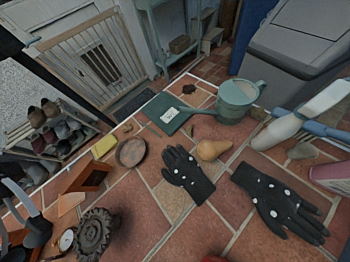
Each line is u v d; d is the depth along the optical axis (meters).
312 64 0.407
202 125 0.414
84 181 0.319
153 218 0.303
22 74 0.821
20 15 0.752
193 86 0.522
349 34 0.347
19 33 0.788
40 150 0.973
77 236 0.248
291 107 0.733
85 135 1.255
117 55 1.187
